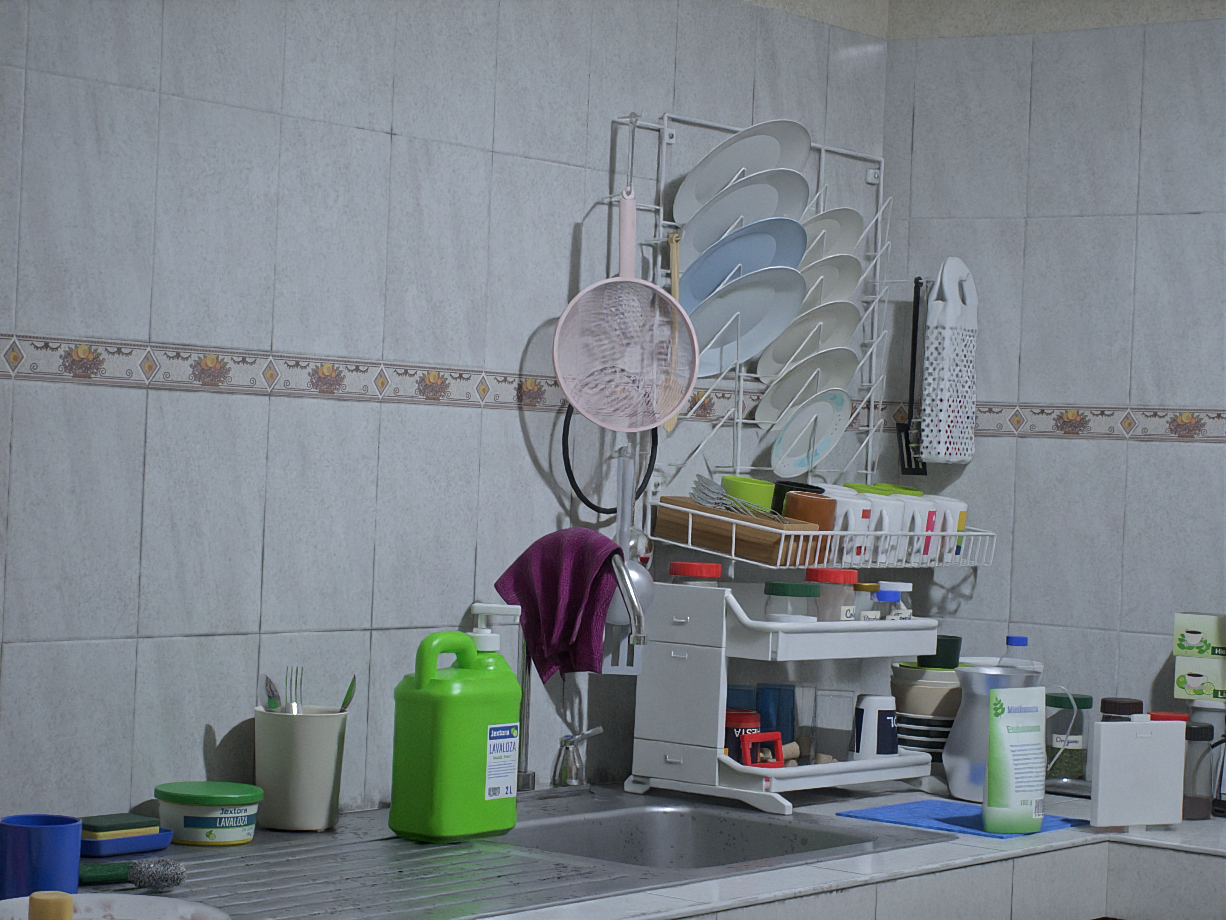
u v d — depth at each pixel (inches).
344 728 127.46
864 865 124.16
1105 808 138.40
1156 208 160.47
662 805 141.50
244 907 105.21
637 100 151.18
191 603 125.92
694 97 155.35
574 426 147.75
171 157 124.02
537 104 144.37
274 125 129.10
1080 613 163.08
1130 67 161.83
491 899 110.24
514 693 127.78
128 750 123.17
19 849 100.68
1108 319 162.36
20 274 117.37
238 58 127.11
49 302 118.69
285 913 104.25
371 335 134.87
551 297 145.83
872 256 170.67
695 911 110.08
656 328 145.86
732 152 151.78
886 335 166.23
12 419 117.30
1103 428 162.39
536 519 145.47
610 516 150.52
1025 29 166.51
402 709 125.61
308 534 131.84
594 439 149.17
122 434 122.25
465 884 113.78
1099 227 162.92
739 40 158.63
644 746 145.68
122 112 121.61
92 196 120.41
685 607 144.21
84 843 115.71
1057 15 165.18
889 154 170.91
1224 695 153.24
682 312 144.87
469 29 139.88
